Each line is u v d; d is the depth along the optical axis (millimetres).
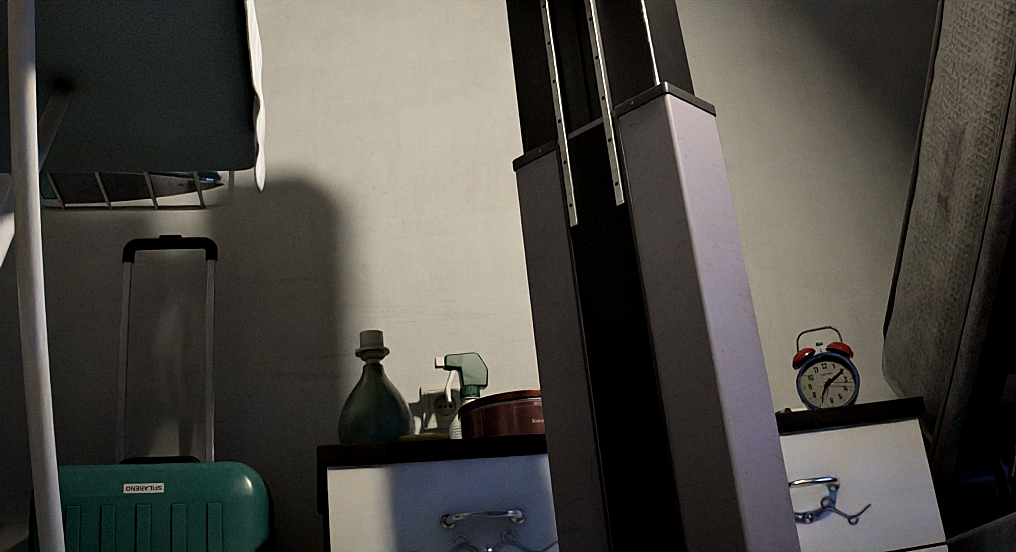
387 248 2169
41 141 1174
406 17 2458
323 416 1979
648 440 1250
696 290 1277
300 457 1934
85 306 2021
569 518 1285
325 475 1537
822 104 2480
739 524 1138
